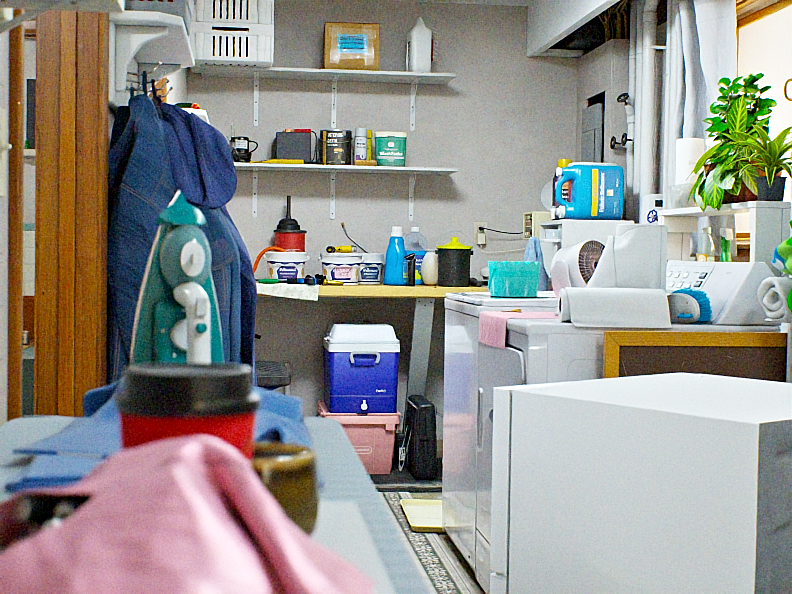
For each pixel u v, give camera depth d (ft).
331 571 1.876
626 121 19.384
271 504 1.891
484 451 12.428
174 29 9.033
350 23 19.967
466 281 19.745
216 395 2.274
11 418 5.366
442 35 21.016
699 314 10.910
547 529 7.380
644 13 18.002
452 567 13.732
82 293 8.468
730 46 15.291
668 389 7.738
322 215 20.871
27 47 25.549
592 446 7.093
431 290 19.426
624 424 6.904
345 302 20.836
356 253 19.627
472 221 21.197
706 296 10.989
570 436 7.226
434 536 15.231
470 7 21.058
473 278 20.193
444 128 21.078
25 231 25.669
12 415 5.366
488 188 21.211
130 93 9.588
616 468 6.953
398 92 20.957
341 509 2.958
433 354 21.197
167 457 1.960
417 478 19.067
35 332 8.454
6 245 5.307
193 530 1.810
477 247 21.225
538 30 20.359
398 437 20.453
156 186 8.782
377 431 19.462
